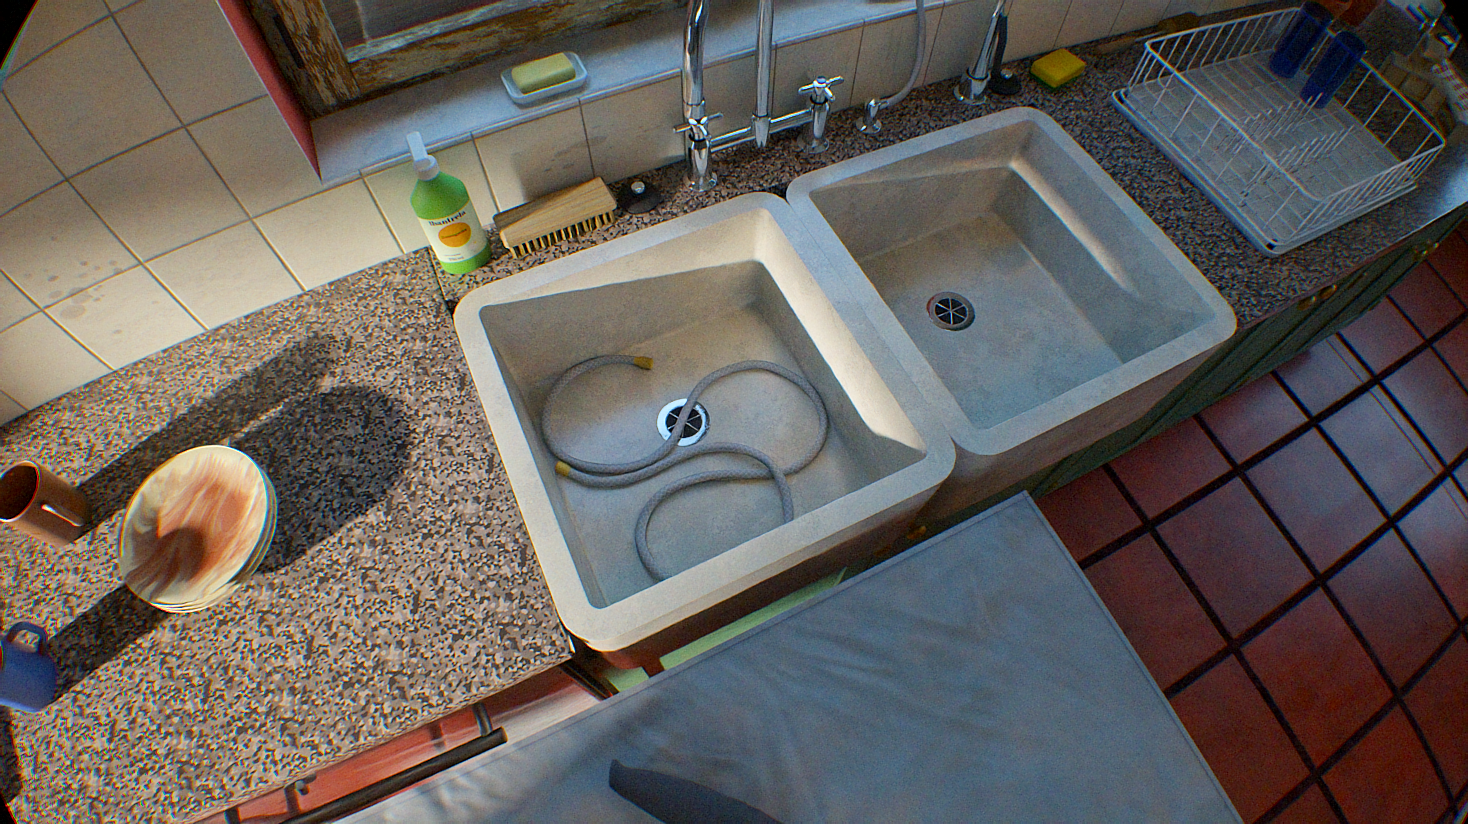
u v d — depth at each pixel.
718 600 0.835
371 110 0.913
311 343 0.926
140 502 0.772
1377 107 1.135
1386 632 1.647
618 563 1.010
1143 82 1.183
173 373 0.902
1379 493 1.834
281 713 0.709
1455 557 1.741
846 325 0.949
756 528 1.038
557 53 0.944
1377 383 2.014
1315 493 1.832
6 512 0.722
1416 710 1.548
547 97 0.924
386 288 0.971
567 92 0.929
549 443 1.081
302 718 0.707
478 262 0.977
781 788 0.697
